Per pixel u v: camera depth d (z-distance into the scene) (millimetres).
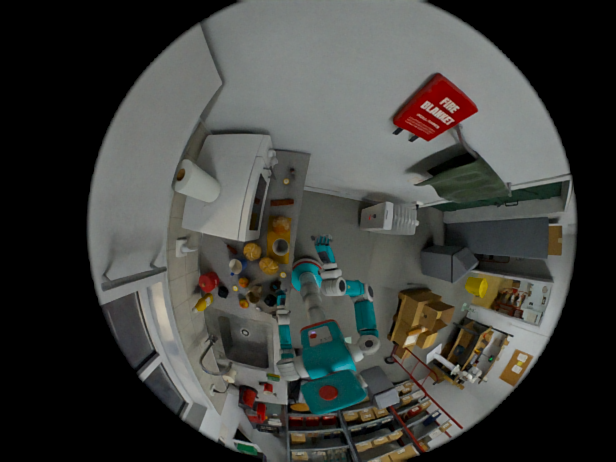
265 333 948
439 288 2171
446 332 2277
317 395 217
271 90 383
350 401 194
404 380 2062
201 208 513
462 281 2339
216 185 496
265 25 114
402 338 1649
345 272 1838
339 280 456
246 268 796
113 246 64
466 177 560
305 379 1092
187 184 315
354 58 243
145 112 68
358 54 226
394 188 1287
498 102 165
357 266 1869
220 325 745
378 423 993
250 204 568
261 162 584
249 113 505
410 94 332
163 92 80
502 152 348
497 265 1997
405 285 2010
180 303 481
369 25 124
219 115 474
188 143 445
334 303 1801
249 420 721
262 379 749
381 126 552
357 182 1319
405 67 232
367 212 1641
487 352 1359
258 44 173
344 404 189
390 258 1963
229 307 756
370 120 529
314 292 1051
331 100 444
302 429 945
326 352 406
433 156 654
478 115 269
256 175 571
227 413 444
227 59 193
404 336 1631
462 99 227
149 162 127
